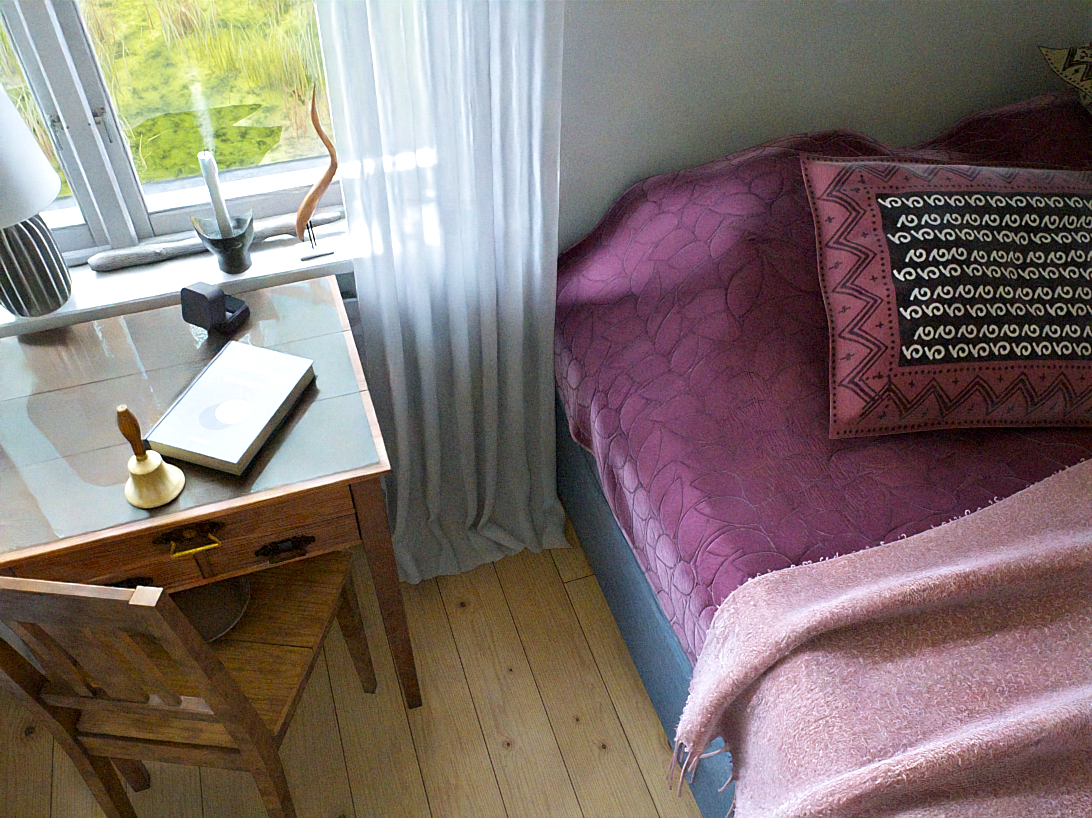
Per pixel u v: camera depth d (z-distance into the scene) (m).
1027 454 1.520
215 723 1.436
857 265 1.517
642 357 1.650
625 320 1.721
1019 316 1.480
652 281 1.708
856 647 1.260
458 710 1.929
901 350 1.462
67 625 1.120
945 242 1.493
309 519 1.447
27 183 1.447
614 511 1.725
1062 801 1.113
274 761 1.464
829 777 1.166
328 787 1.815
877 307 1.483
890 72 1.935
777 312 1.563
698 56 1.764
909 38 1.893
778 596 1.314
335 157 1.640
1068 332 1.483
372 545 1.536
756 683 1.281
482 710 1.929
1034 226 1.528
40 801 1.793
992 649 1.260
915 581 1.274
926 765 1.111
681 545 1.461
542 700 1.946
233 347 1.529
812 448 1.515
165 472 1.341
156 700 1.330
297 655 1.518
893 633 1.276
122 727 1.430
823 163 1.583
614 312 1.747
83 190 1.651
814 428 1.532
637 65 1.735
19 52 1.474
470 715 1.922
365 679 1.907
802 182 1.687
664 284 1.683
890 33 1.869
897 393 1.467
